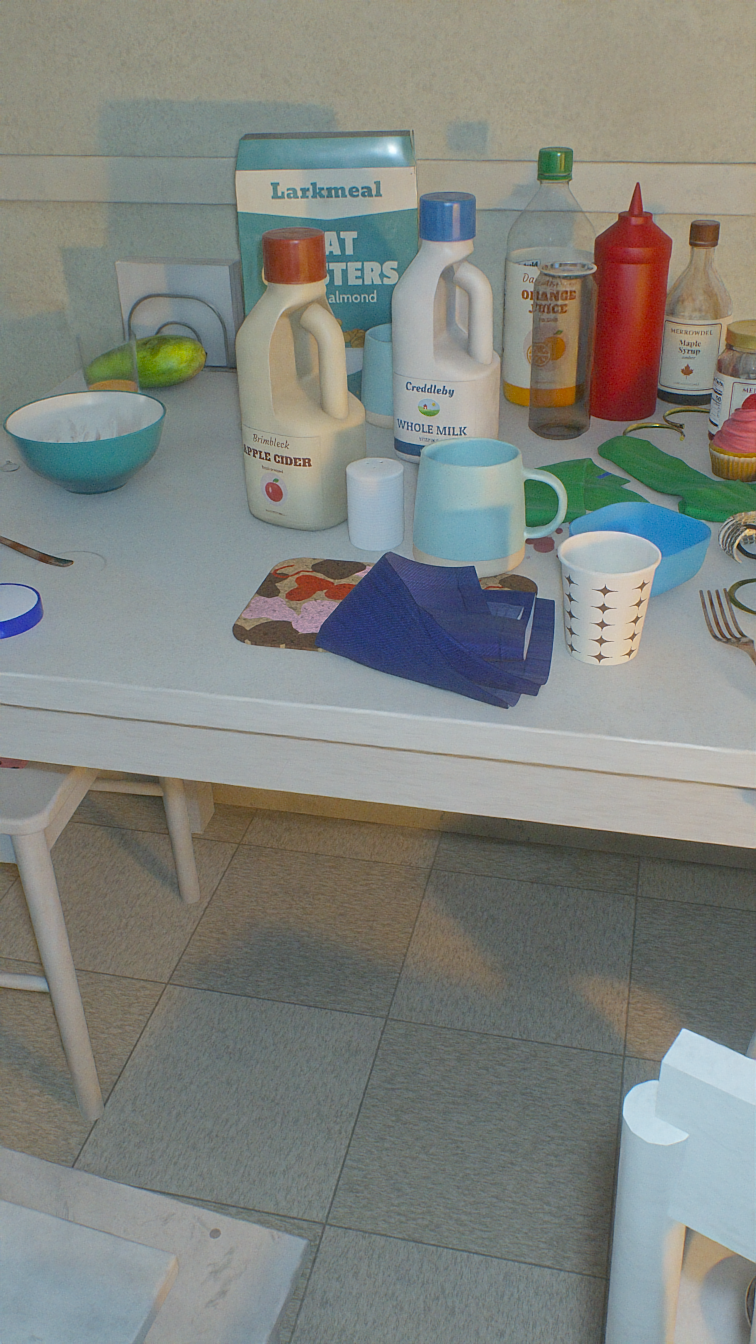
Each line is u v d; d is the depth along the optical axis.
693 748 0.810
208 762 0.962
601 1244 1.322
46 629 0.966
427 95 1.415
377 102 1.431
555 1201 1.367
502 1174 1.399
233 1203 1.374
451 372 1.182
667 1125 0.434
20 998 1.649
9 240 1.619
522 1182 1.389
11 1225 0.797
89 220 1.580
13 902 1.815
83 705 0.909
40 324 1.670
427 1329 1.245
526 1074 1.520
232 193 1.508
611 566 0.920
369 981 1.662
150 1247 0.782
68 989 1.370
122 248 1.589
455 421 1.205
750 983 1.643
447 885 1.826
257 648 0.933
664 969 1.668
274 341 1.056
